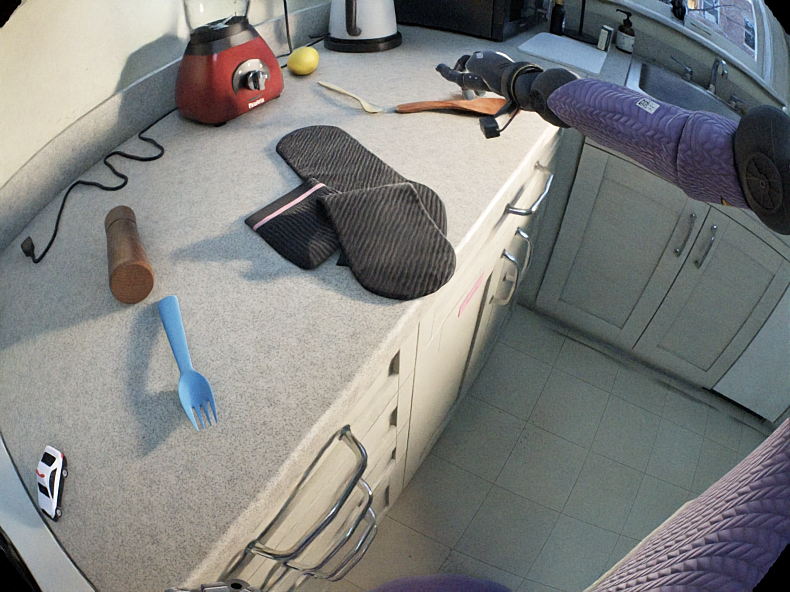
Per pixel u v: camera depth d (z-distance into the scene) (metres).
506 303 0.859
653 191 0.940
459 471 1.178
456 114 0.648
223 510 0.269
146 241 0.456
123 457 0.286
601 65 0.906
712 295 0.999
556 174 1.109
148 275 0.383
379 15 0.810
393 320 0.387
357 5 0.782
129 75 0.585
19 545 0.172
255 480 0.288
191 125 0.649
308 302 0.399
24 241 0.445
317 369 0.353
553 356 1.435
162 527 0.251
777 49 0.602
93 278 0.418
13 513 0.202
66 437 0.286
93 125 0.554
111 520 0.244
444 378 0.854
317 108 0.661
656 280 1.096
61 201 0.531
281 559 0.338
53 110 0.467
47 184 0.513
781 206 0.161
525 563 0.971
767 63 0.752
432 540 1.038
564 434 1.242
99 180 0.558
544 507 1.086
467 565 0.982
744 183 0.193
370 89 0.711
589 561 0.946
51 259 0.441
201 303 0.396
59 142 0.500
